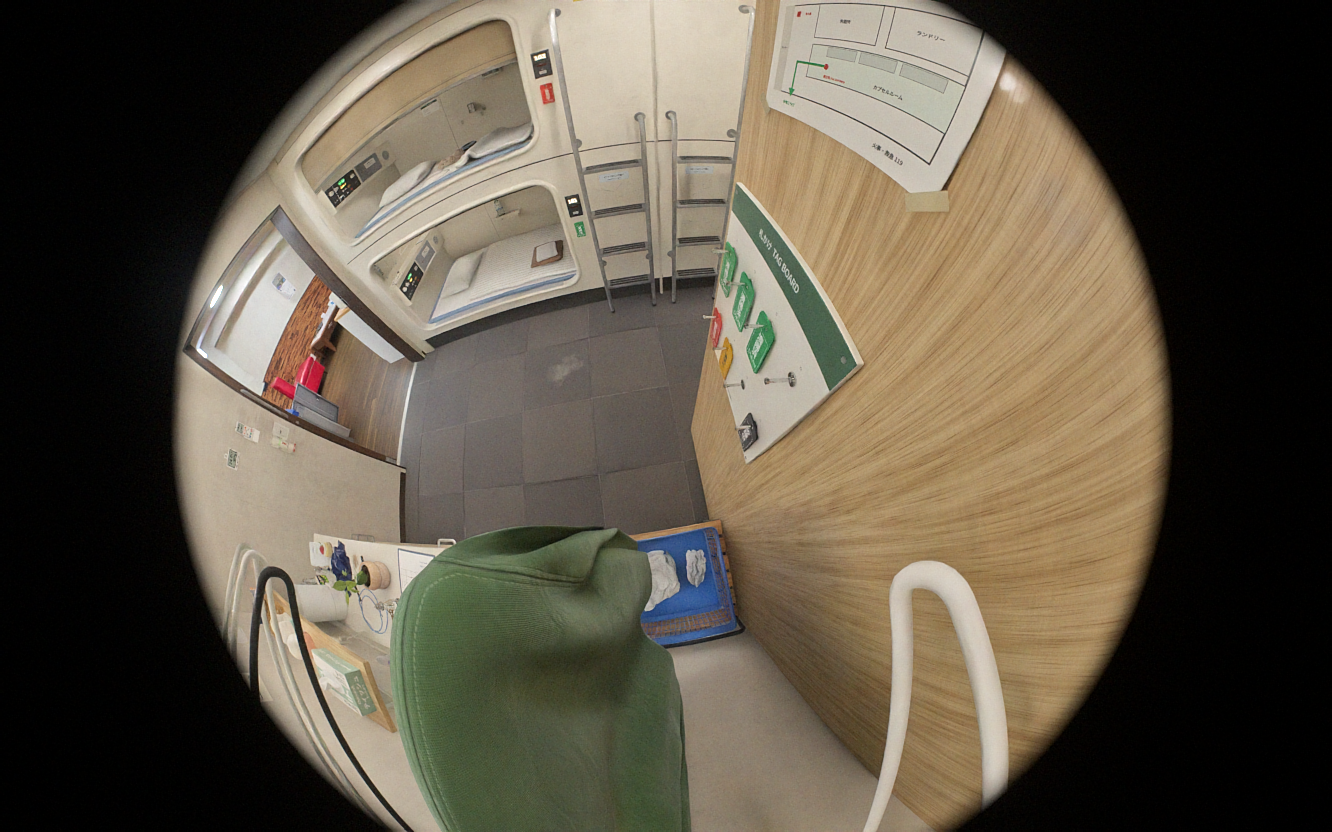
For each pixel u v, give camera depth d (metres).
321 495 0.734
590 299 2.034
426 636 0.057
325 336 1.863
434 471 1.587
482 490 1.556
